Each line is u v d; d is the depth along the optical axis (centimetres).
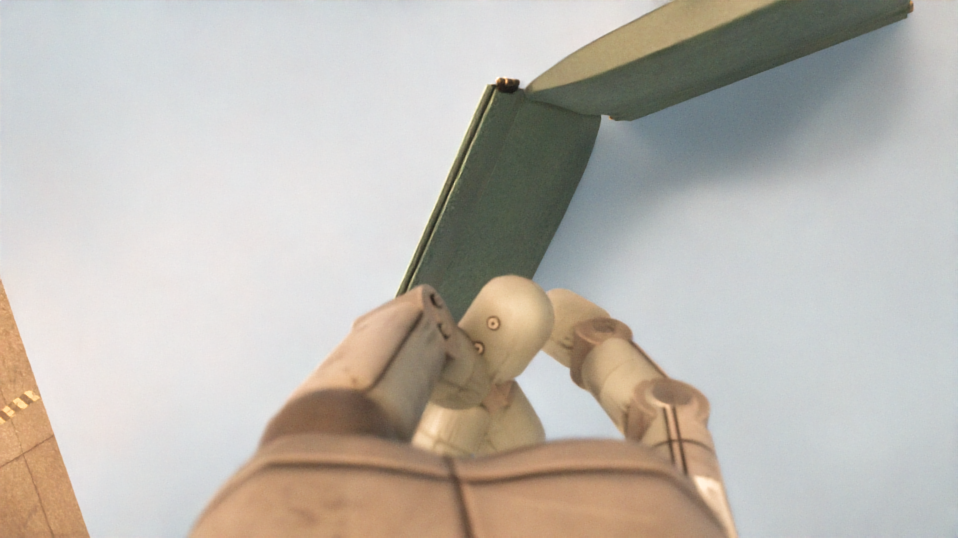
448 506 6.6
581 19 32.3
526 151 26.1
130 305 55.6
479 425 15.1
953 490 26.8
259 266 46.6
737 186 29.6
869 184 27.0
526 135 25.4
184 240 50.6
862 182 27.1
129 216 54.0
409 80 38.0
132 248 54.3
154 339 54.4
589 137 31.1
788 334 29.3
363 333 11.0
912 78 25.8
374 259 41.1
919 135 25.9
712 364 31.2
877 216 27.0
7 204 64.3
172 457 55.3
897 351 27.2
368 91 39.6
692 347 31.6
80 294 59.5
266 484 6.7
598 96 21.9
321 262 43.5
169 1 47.9
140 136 51.8
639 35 18.9
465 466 7.3
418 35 37.3
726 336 30.7
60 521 224.1
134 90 51.4
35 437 225.3
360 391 8.8
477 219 26.0
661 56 19.0
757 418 30.5
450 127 37.0
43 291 62.9
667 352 32.3
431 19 36.7
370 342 10.2
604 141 32.5
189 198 49.7
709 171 30.2
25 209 62.6
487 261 28.7
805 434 29.5
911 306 26.8
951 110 25.3
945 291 26.1
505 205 27.2
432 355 11.4
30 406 224.2
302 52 41.9
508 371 15.0
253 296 47.4
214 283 49.4
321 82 41.4
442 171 37.6
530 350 14.9
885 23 25.2
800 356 29.2
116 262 55.8
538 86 20.9
